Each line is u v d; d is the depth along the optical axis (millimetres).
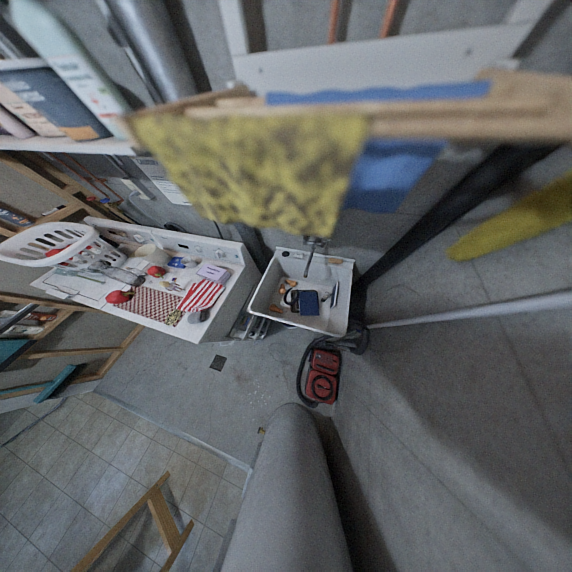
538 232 269
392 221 580
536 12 191
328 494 543
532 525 217
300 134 130
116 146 355
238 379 1258
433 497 344
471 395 327
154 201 890
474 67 234
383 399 599
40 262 613
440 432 367
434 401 401
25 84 303
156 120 154
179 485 953
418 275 595
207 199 228
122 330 1428
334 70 272
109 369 1355
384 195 296
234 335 912
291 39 282
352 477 659
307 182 165
